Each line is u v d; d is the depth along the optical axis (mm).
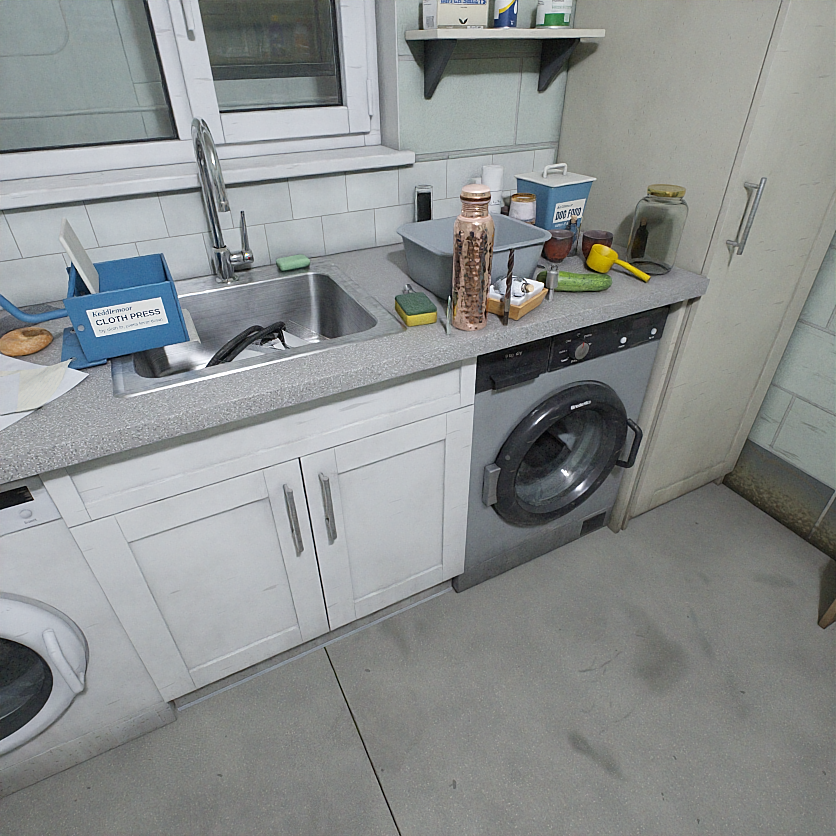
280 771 1225
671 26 1195
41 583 943
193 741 1281
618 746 1259
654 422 1561
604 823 1133
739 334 1502
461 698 1358
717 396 1624
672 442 1640
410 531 1308
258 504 1049
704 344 1446
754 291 1427
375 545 1275
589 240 1320
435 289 1184
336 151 1400
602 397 1350
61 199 1093
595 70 1411
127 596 1007
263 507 1058
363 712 1333
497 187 1332
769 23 1022
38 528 889
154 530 960
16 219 1098
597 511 1738
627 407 1505
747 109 1101
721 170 1184
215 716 1329
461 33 1164
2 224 1091
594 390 1340
